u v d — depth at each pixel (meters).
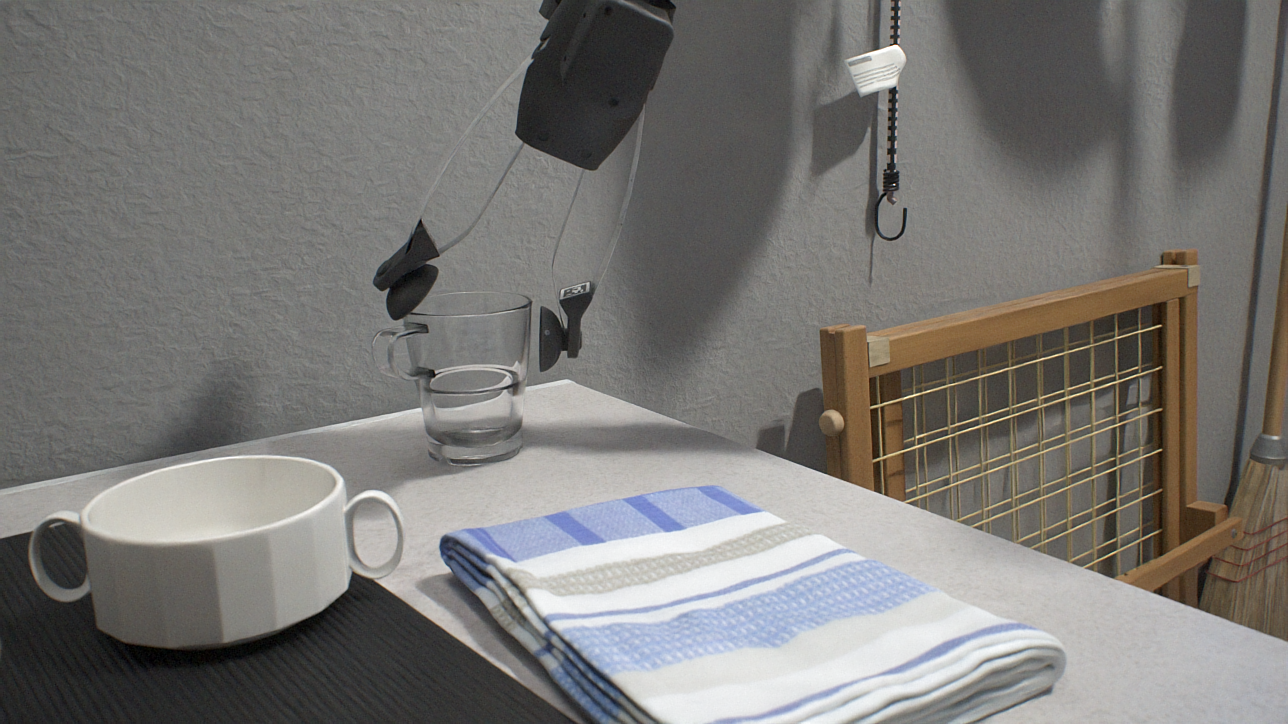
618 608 0.466
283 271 0.774
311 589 0.469
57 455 0.712
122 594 0.446
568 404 0.823
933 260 1.166
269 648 0.463
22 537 0.586
